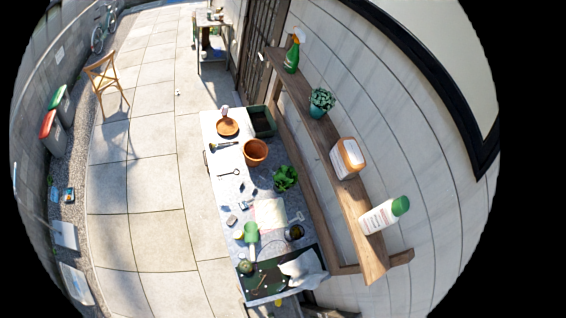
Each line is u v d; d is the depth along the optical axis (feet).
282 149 4.311
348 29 2.269
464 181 0.872
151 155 6.634
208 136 4.220
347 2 1.942
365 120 2.350
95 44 10.360
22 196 1.740
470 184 0.766
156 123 7.423
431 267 1.018
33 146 3.547
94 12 8.323
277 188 3.538
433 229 1.221
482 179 0.563
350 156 2.010
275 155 4.202
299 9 3.205
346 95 2.632
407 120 1.680
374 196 2.281
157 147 6.854
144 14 13.942
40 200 3.425
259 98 6.322
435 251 1.069
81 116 6.941
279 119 4.400
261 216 3.431
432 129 1.364
